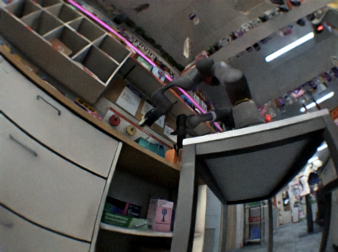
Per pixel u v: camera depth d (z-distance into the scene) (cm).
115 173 93.5
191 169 28.1
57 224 29.9
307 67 173.4
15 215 19.9
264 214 224.4
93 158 51.6
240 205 228.4
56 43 66.4
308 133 19.1
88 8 113.0
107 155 56.7
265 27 137.8
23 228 19.8
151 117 89.6
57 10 75.5
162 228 67.5
